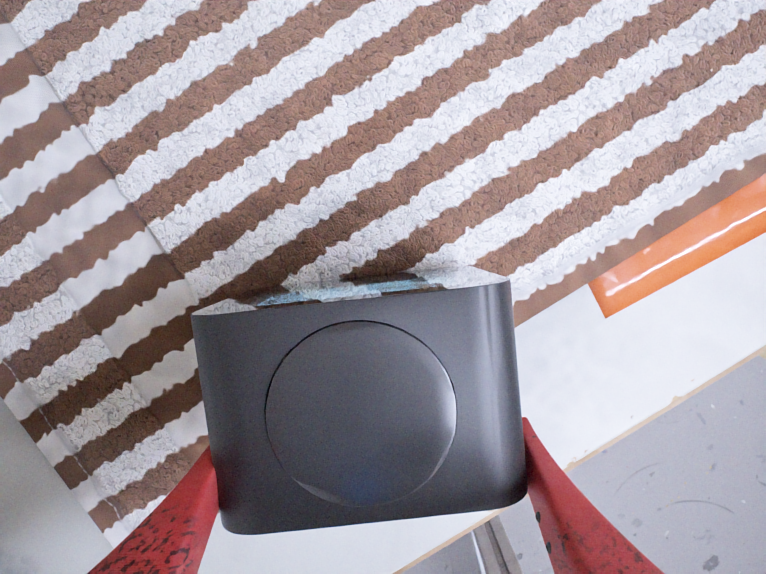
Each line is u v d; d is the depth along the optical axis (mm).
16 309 207
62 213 203
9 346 208
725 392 1122
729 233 209
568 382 215
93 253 205
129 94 199
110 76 198
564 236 205
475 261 206
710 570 1163
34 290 206
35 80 198
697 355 214
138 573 105
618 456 1135
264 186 202
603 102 200
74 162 201
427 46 197
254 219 204
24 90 198
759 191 208
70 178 202
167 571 106
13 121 199
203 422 211
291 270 206
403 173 202
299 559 222
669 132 201
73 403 211
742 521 1152
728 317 213
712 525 1152
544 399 216
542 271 206
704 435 1131
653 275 211
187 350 209
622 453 1134
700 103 200
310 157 201
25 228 204
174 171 202
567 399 216
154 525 117
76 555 222
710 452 1135
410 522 221
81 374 210
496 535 718
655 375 215
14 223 203
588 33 197
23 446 217
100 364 209
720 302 212
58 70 197
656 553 1158
